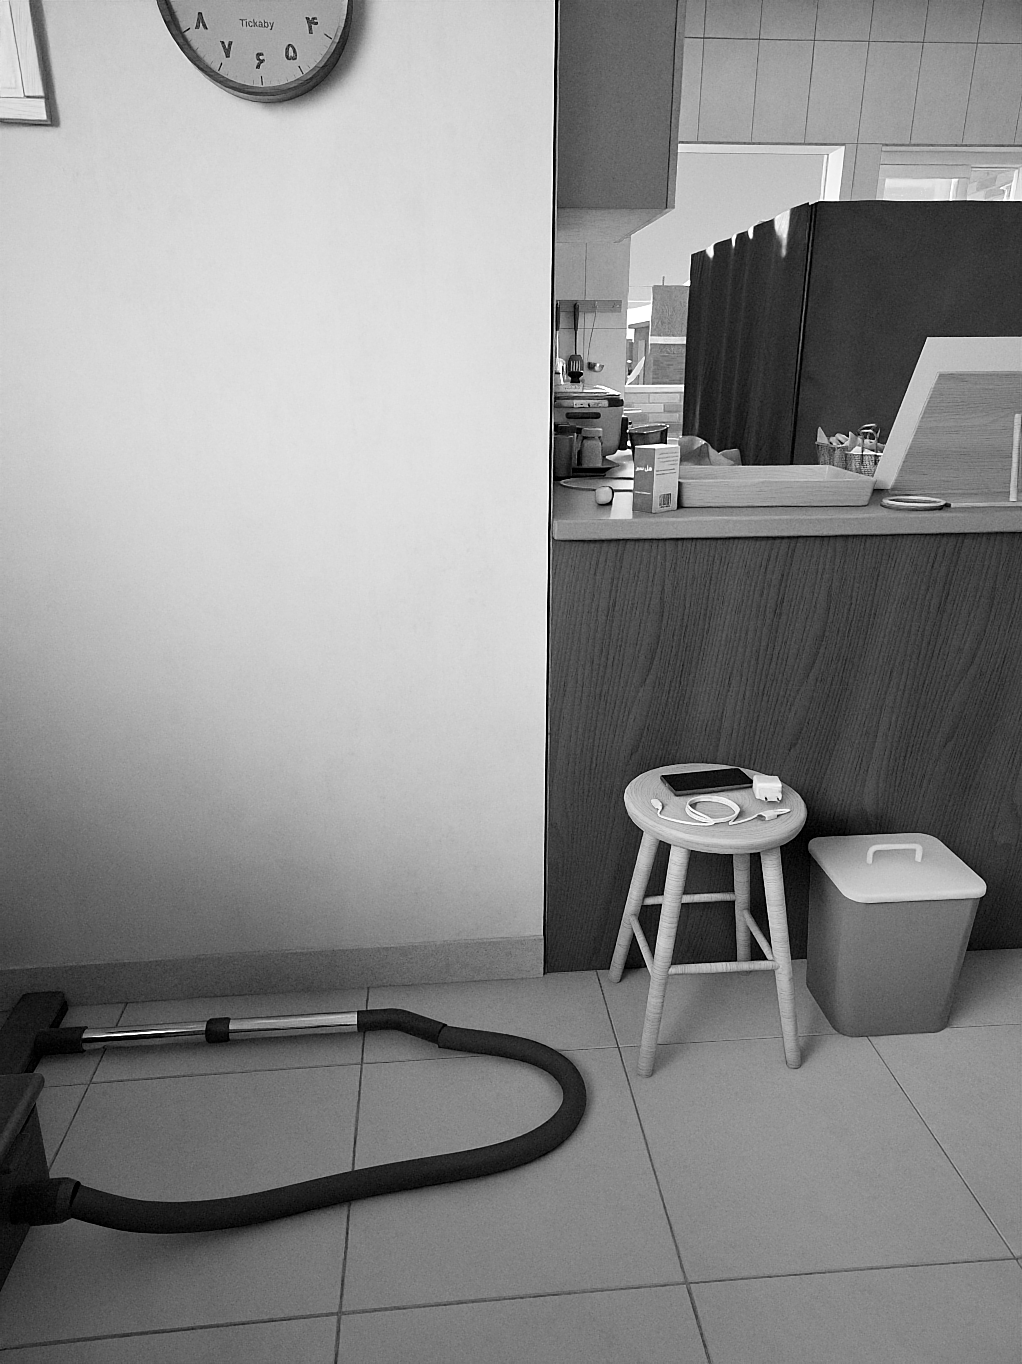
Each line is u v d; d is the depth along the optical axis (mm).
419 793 1723
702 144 4415
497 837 1767
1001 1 4343
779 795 1567
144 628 1579
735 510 1666
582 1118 1517
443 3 1338
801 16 4283
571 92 1917
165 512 1522
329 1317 1206
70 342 1431
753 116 4393
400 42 1348
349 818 1725
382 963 1817
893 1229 1329
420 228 1425
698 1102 1550
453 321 1471
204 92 1345
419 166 1399
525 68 1372
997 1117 1526
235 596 1576
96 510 1511
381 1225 1331
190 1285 1249
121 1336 1189
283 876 1751
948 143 4508
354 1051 1663
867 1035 1699
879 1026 1693
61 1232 1325
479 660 1652
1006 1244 1313
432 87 1369
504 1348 1169
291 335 1456
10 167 1353
